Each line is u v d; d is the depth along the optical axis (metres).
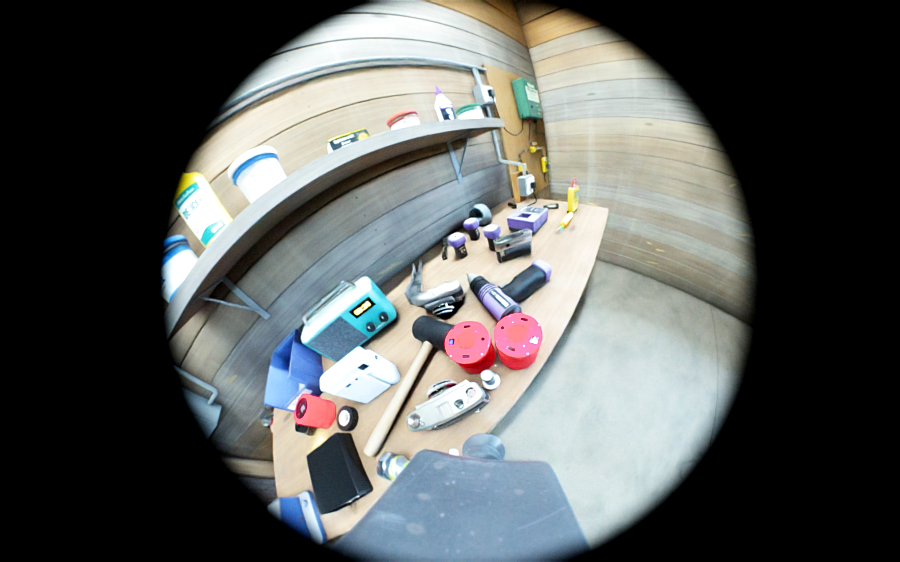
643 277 1.034
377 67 0.225
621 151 0.644
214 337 0.174
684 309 0.646
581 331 0.993
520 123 0.721
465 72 0.390
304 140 0.238
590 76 0.389
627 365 0.683
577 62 0.355
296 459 0.161
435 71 0.331
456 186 0.670
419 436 0.210
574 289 0.334
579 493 0.311
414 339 0.376
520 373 0.251
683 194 0.443
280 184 0.170
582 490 0.317
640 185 0.688
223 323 0.202
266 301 0.315
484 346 0.230
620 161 0.700
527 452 0.585
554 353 0.965
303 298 0.411
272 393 0.224
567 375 0.827
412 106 0.378
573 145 0.886
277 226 0.287
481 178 0.744
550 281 0.376
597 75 0.355
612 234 1.130
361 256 0.519
